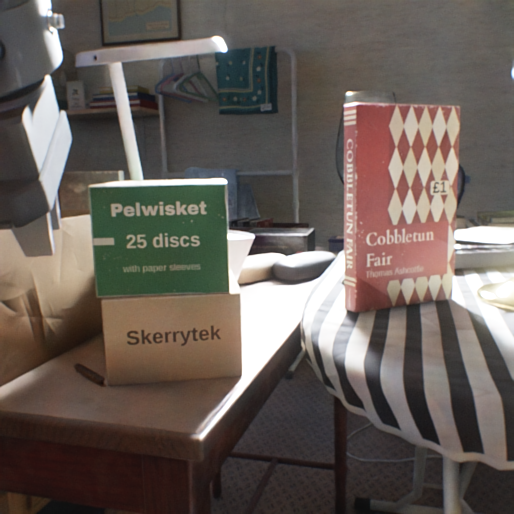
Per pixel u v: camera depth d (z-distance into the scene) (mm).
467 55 2425
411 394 366
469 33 2409
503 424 331
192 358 534
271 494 1594
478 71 2424
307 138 2674
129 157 694
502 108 2422
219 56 2479
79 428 453
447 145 570
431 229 577
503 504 1524
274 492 1604
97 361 598
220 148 2802
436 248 584
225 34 2699
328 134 2644
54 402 494
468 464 1017
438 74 2470
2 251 529
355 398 410
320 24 2571
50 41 321
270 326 716
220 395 502
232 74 2476
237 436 616
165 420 453
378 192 543
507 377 378
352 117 526
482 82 2427
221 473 1710
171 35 2764
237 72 2476
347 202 547
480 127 2459
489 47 2397
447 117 565
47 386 531
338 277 732
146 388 521
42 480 518
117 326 519
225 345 537
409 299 578
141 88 2703
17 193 333
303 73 2629
